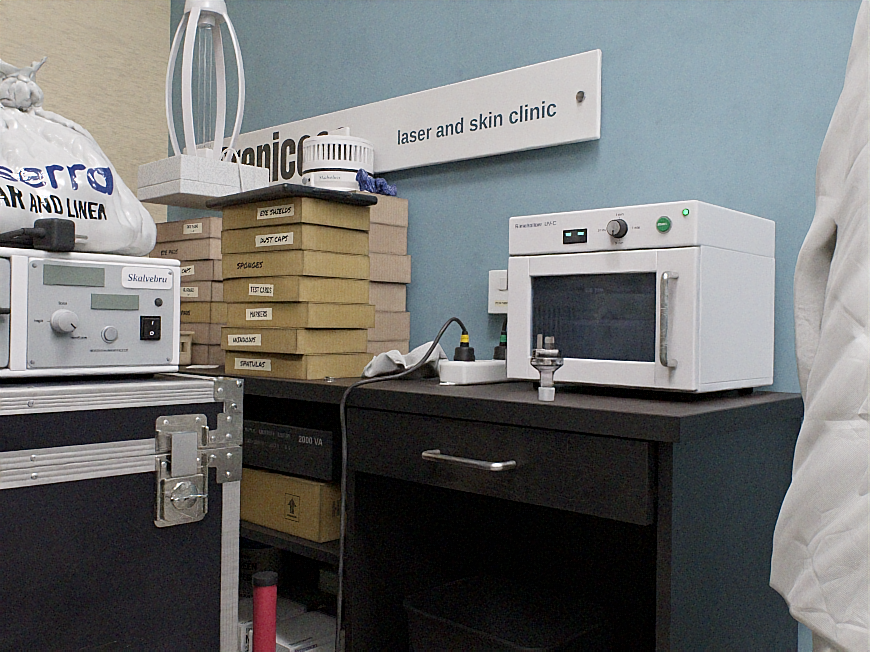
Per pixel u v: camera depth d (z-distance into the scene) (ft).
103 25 7.664
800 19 4.177
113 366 3.083
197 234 5.862
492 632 4.599
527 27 5.298
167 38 8.150
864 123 2.388
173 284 3.246
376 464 3.986
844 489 2.320
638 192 4.764
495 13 5.472
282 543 4.594
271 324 4.668
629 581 4.657
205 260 5.817
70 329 2.908
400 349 5.751
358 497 4.206
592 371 3.756
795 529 2.482
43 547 2.632
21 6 7.121
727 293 3.663
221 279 5.808
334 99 6.530
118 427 2.800
